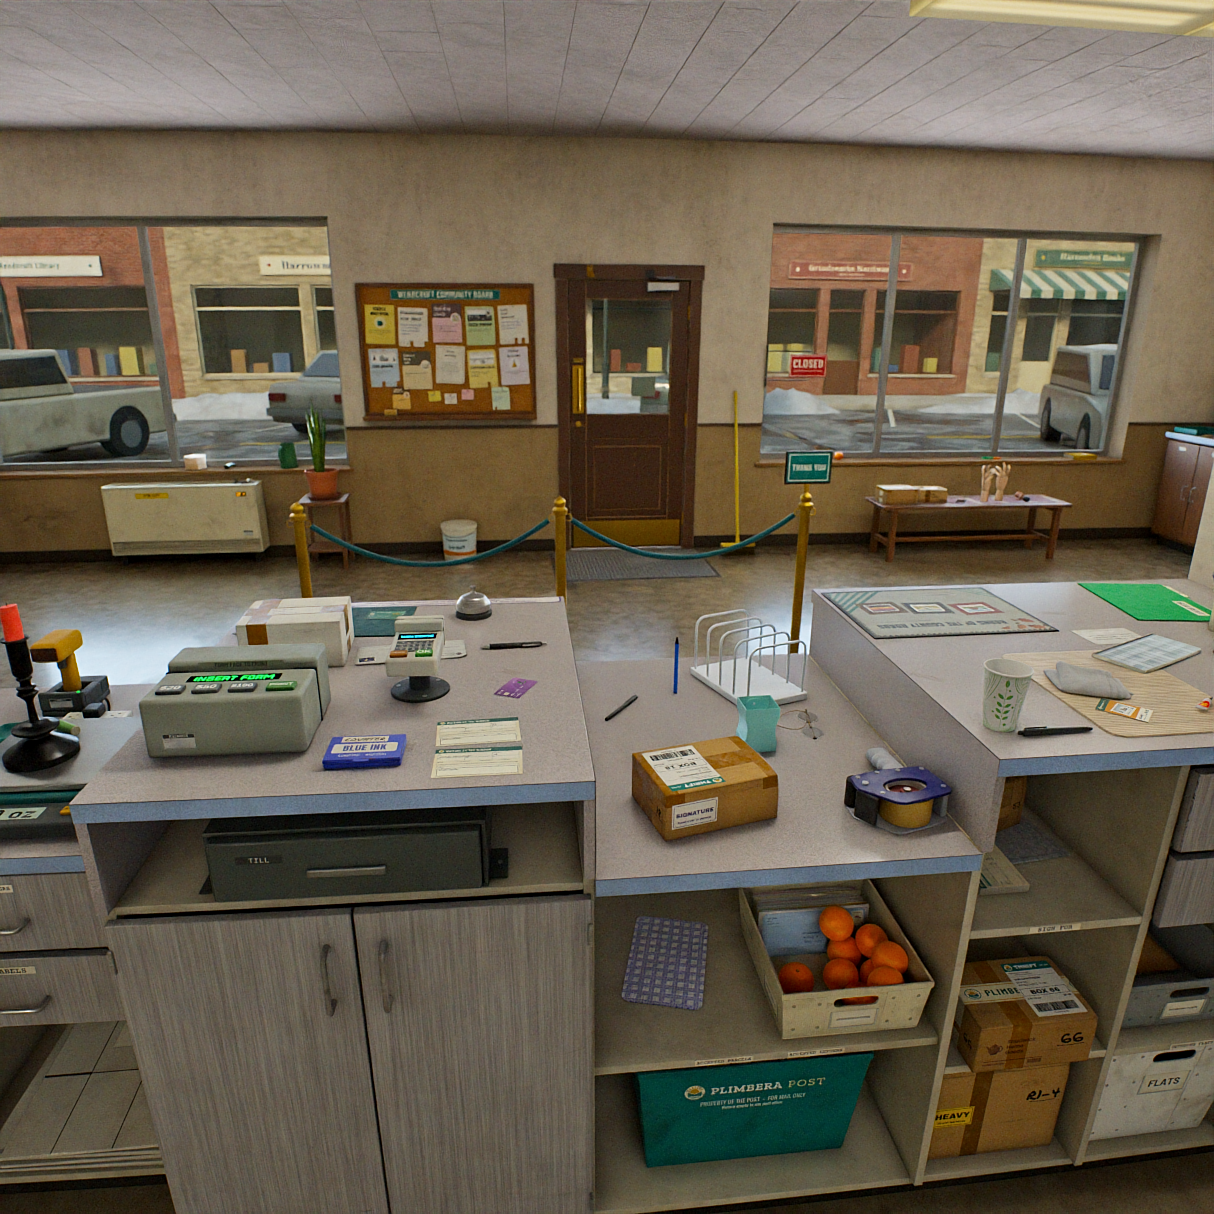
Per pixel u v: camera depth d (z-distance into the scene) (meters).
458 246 6.049
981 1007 1.579
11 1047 1.891
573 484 6.689
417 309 6.143
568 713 1.494
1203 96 4.596
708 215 6.156
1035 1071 1.679
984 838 1.390
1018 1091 1.692
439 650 1.515
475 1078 1.440
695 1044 1.550
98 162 5.637
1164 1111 1.754
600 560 6.541
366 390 6.277
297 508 3.777
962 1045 1.598
